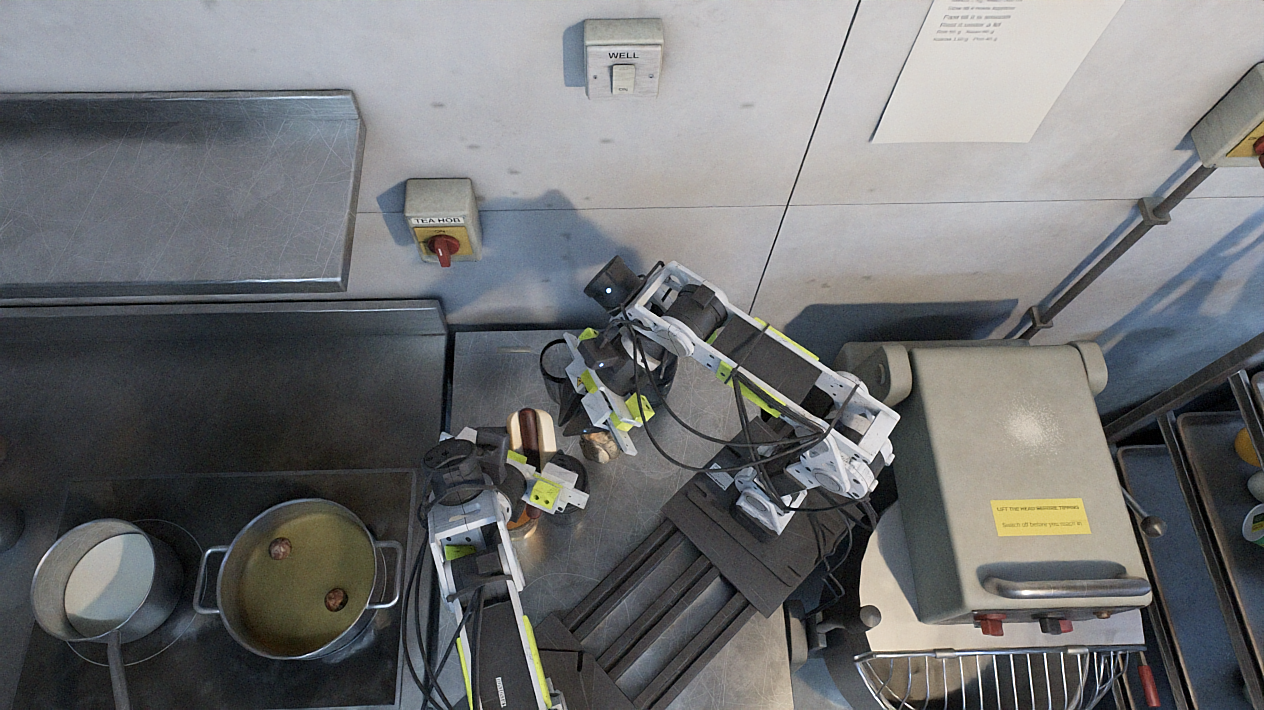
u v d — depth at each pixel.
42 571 1.223
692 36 0.925
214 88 0.976
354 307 1.429
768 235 1.304
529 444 1.090
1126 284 1.491
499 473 0.955
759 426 1.351
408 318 1.459
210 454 1.417
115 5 0.863
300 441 1.429
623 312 0.942
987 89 1.013
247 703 1.246
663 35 0.922
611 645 1.209
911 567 1.288
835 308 1.541
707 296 0.905
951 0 0.888
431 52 0.934
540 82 0.982
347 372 1.485
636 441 1.386
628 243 1.313
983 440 1.200
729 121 1.056
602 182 1.165
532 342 1.483
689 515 1.286
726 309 0.924
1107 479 1.178
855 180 1.179
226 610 1.235
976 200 1.235
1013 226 1.303
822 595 1.598
